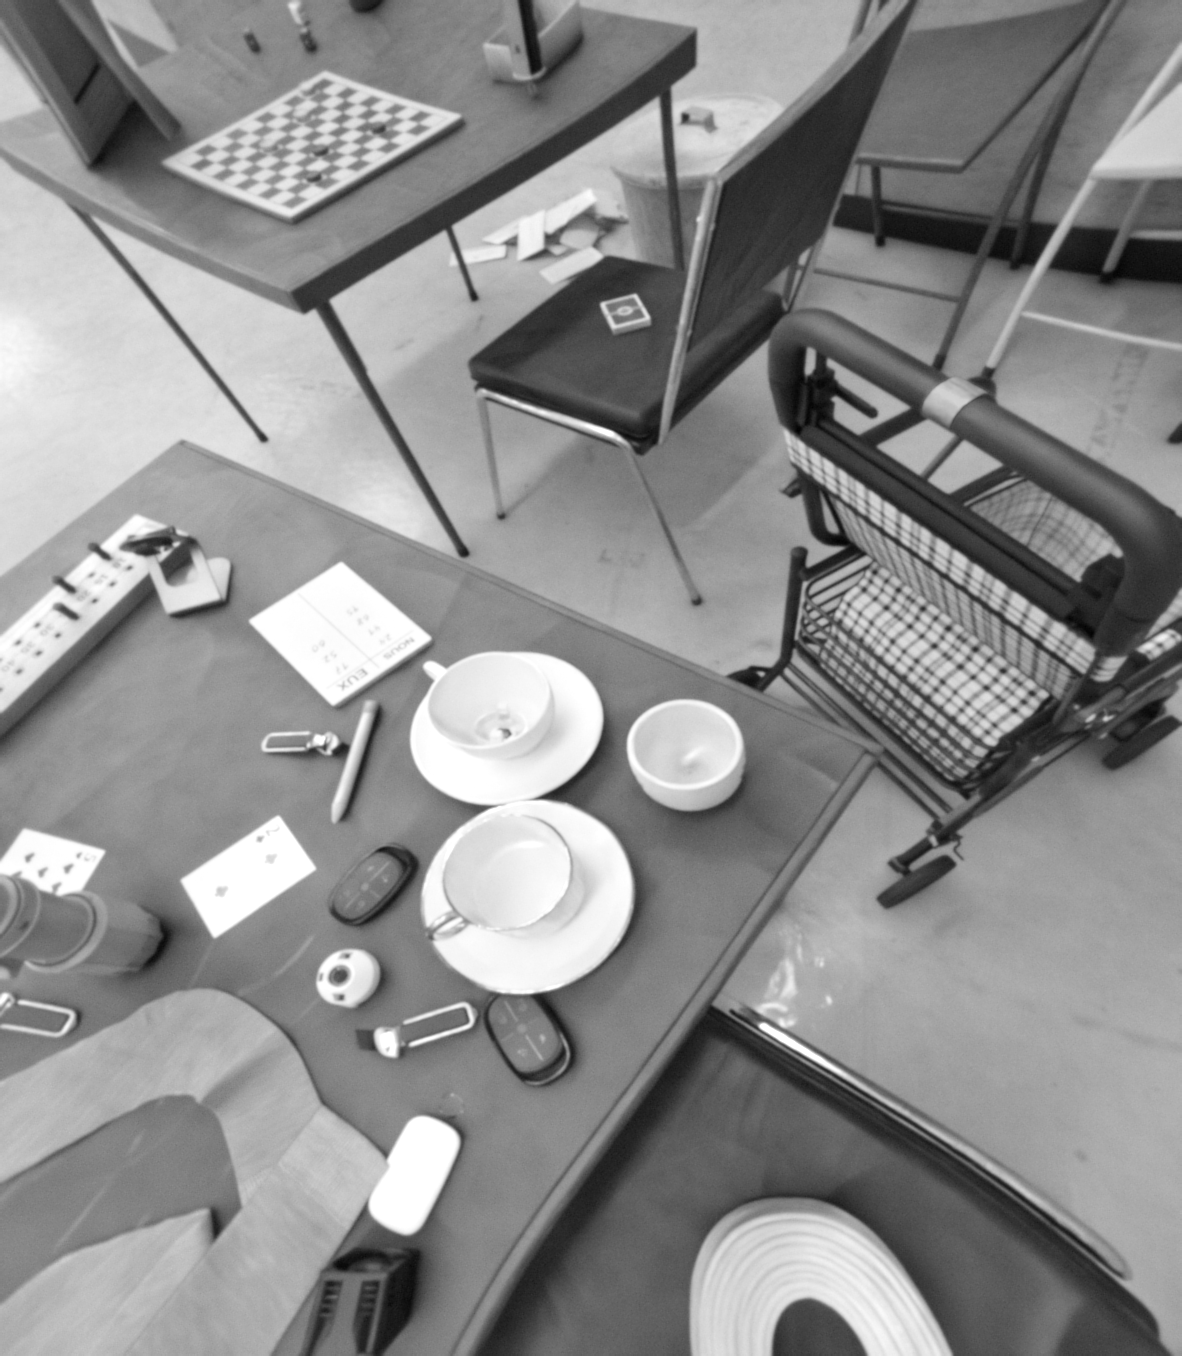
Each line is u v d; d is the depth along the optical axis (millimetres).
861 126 956
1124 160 1248
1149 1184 945
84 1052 518
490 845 521
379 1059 489
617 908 503
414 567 717
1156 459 1520
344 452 1934
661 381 1194
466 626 669
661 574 1563
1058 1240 624
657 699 598
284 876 567
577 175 2536
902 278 1961
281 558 751
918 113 1445
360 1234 439
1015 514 1072
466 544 1697
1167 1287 913
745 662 1418
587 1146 446
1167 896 1095
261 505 798
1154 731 1102
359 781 602
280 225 1143
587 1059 470
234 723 652
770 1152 637
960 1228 596
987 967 1085
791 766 551
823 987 1106
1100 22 1366
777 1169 630
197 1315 428
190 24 3178
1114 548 999
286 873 568
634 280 1356
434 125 1214
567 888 457
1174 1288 913
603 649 632
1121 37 1607
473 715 593
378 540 743
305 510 783
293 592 724
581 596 1566
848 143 957
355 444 1944
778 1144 640
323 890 557
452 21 1416
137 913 531
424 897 520
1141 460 1524
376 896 537
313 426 2012
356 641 670
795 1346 580
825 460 709
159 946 554
